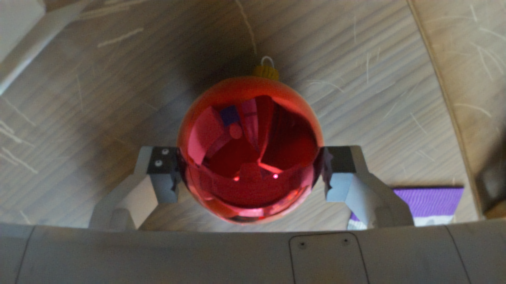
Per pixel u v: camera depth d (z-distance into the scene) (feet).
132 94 0.527
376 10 0.523
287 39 0.526
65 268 0.312
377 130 0.623
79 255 0.323
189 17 0.489
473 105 0.948
